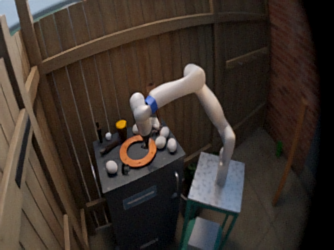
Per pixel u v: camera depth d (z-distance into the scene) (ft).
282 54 3.873
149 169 3.795
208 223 4.561
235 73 5.158
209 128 5.832
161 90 2.665
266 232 3.259
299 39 2.227
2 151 1.598
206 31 4.459
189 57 4.713
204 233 4.401
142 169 3.857
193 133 5.759
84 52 4.178
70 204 4.907
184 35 4.452
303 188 2.465
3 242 1.052
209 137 5.998
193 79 2.519
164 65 4.712
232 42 4.675
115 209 4.005
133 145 4.452
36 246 1.717
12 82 2.216
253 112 6.025
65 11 3.898
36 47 3.968
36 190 2.232
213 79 5.109
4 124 1.772
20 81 2.353
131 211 4.128
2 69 1.967
